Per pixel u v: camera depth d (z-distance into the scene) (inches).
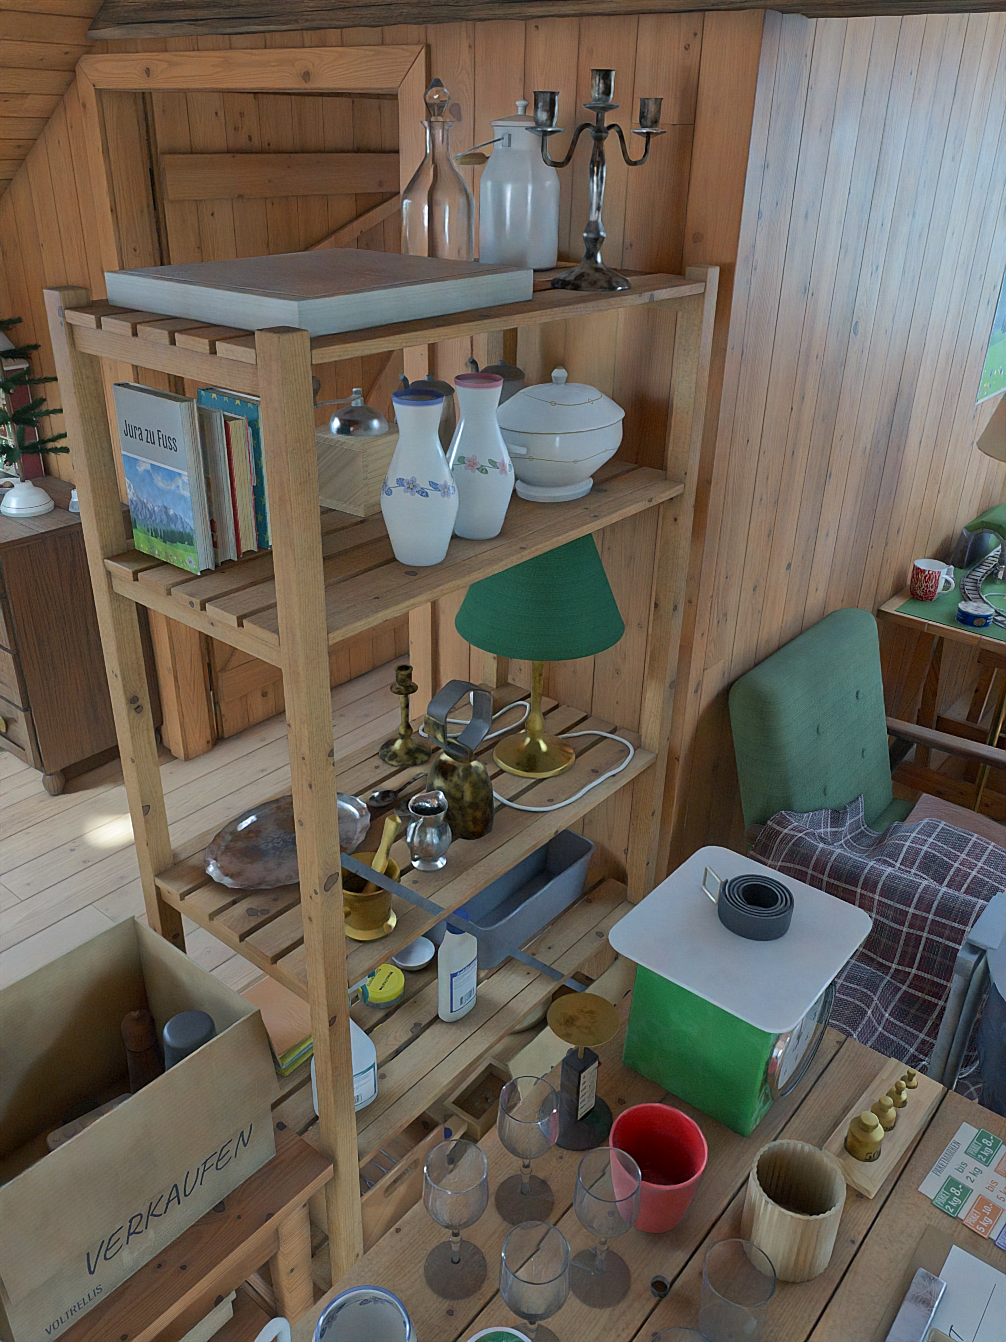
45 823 121.49
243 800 126.45
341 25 77.91
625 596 81.24
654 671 77.40
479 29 72.62
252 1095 57.85
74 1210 50.36
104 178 103.61
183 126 108.38
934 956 75.02
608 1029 47.24
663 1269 44.20
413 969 78.58
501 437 58.20
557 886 82.97
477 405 56.68
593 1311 42.57
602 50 67.53
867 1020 72.21
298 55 82.75
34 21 92.15
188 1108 54.68
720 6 60.28
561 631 68.86
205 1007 61.70
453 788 68.66
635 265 71.20
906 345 94.05
